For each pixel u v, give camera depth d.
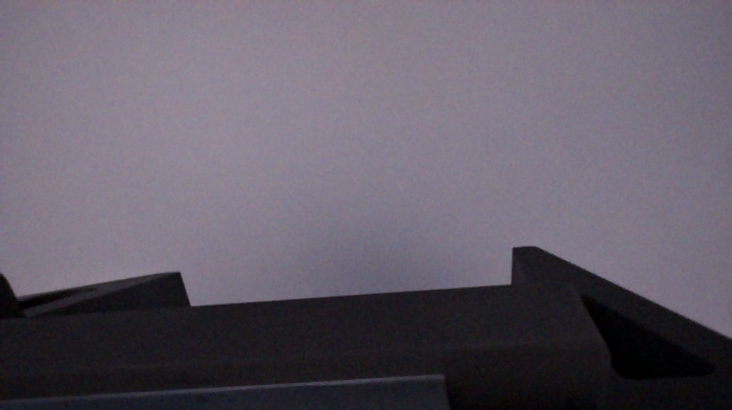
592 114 0.255
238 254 0.242
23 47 0.237
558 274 0.087
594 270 0.253
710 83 0.260
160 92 0.241
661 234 0.256
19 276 0.235
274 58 0.245
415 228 0.248
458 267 0.249
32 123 0.237
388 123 0.248
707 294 0.257
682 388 0.063
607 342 0.080
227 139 0.243
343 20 0.248
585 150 0.255
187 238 0.240
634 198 0.256
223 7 0.244
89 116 0.238
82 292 0.082
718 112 0.260
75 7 0.239
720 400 0.061
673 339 0.070
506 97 0.252
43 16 0.238
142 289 0.084
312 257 0.244
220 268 0.241
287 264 0.243
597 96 0.256
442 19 0.251
